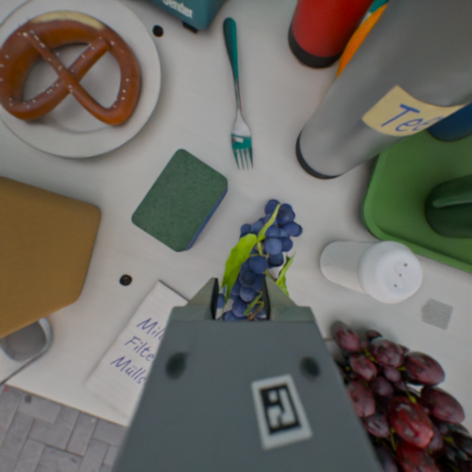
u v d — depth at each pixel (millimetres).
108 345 192
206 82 204
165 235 166
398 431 145
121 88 169
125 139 181
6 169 193
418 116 99
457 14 65
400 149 208
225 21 200
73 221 158
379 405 174
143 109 183
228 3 207
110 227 195
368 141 127
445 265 210
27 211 120
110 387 187
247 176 203
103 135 182
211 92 204
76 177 195
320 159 171
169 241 166
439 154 210
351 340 177
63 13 170
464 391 206
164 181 167
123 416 191
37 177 194
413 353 157
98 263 194
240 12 208
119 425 914
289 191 204
